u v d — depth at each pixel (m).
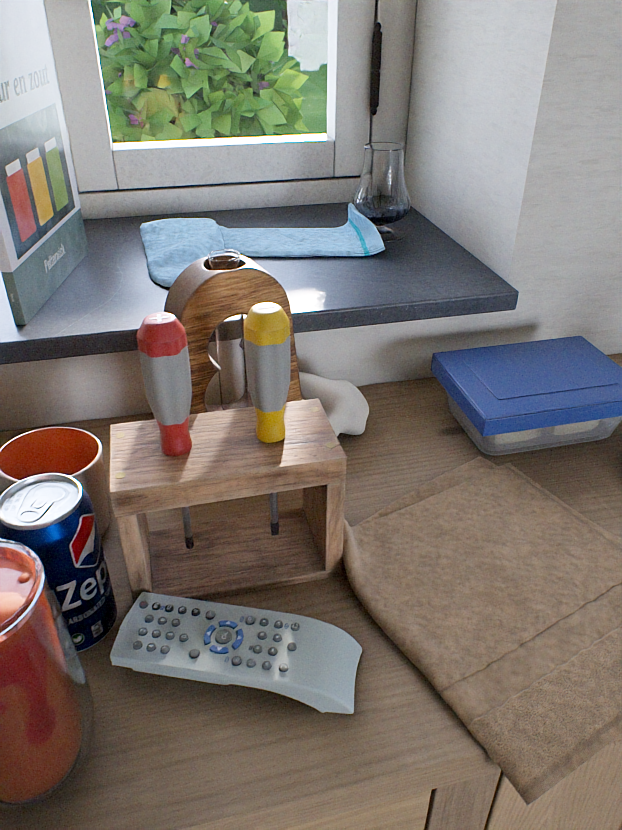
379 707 0.436
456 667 0.451
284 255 0.803
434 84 0.867
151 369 0.423
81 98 0.849
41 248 0.682
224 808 0.383
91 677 0.453
